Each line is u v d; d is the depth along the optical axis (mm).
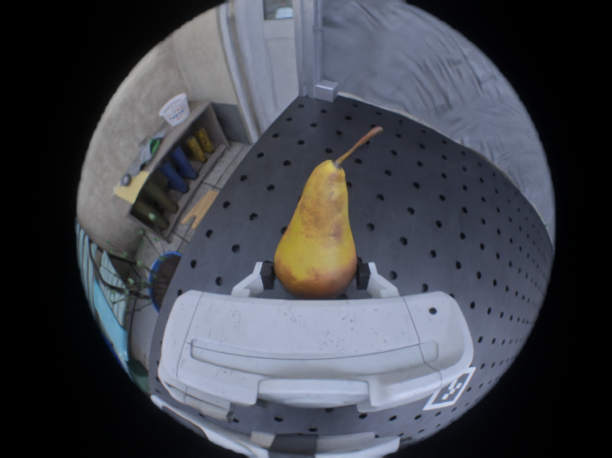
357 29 231
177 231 1123
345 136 339
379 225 276
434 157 326
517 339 168
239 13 451
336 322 109
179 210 1106
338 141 334
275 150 328
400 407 173
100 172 536
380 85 328
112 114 411
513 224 274
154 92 695
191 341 90
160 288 679
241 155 1335
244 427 157
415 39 195
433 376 64
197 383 66
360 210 284
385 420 164
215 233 273
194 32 451
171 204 1028
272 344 96
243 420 164
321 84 355
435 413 151
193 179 1170
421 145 342
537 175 214
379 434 149
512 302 214
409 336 96
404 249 262
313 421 171
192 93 996
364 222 278
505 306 214
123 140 653
